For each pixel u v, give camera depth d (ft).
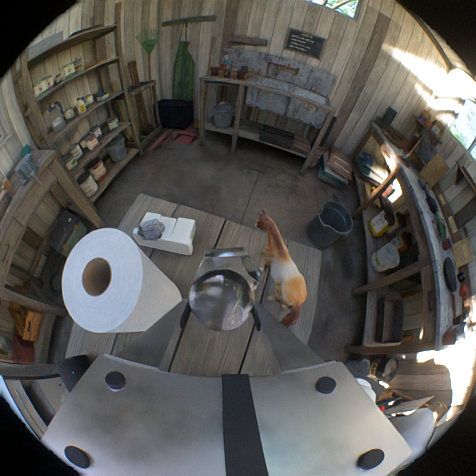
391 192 5.492
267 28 2.869
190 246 1.252
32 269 2.601
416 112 3.031
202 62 4.549
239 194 5.296
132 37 2.402
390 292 3.647
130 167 5.404
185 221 1.341
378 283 3.292
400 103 3.228
